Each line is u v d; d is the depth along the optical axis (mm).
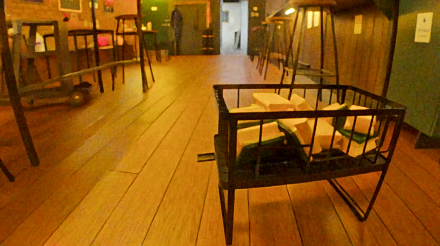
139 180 728
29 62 1575
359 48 1475
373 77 1307
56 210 547
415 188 617
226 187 420
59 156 849
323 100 1731
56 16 3108
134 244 473
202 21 6251
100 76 1937
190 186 708
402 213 520
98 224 521
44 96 1491
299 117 374
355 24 1498
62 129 1139
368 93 536
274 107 446
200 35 6456
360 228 497
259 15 6094
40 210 535
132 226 529
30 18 2570
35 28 1511
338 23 1806
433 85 773
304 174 429
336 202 607
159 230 523
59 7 3119
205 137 1070
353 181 699
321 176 435
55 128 1151
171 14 6286
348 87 616
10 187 610
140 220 552
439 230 429
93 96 1883
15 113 664
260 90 2037
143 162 842
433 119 775
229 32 10601
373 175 721
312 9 1300
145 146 973
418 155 828
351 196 625
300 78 2740
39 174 708
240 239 501
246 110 447
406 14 914
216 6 6106
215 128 1177
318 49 2368
